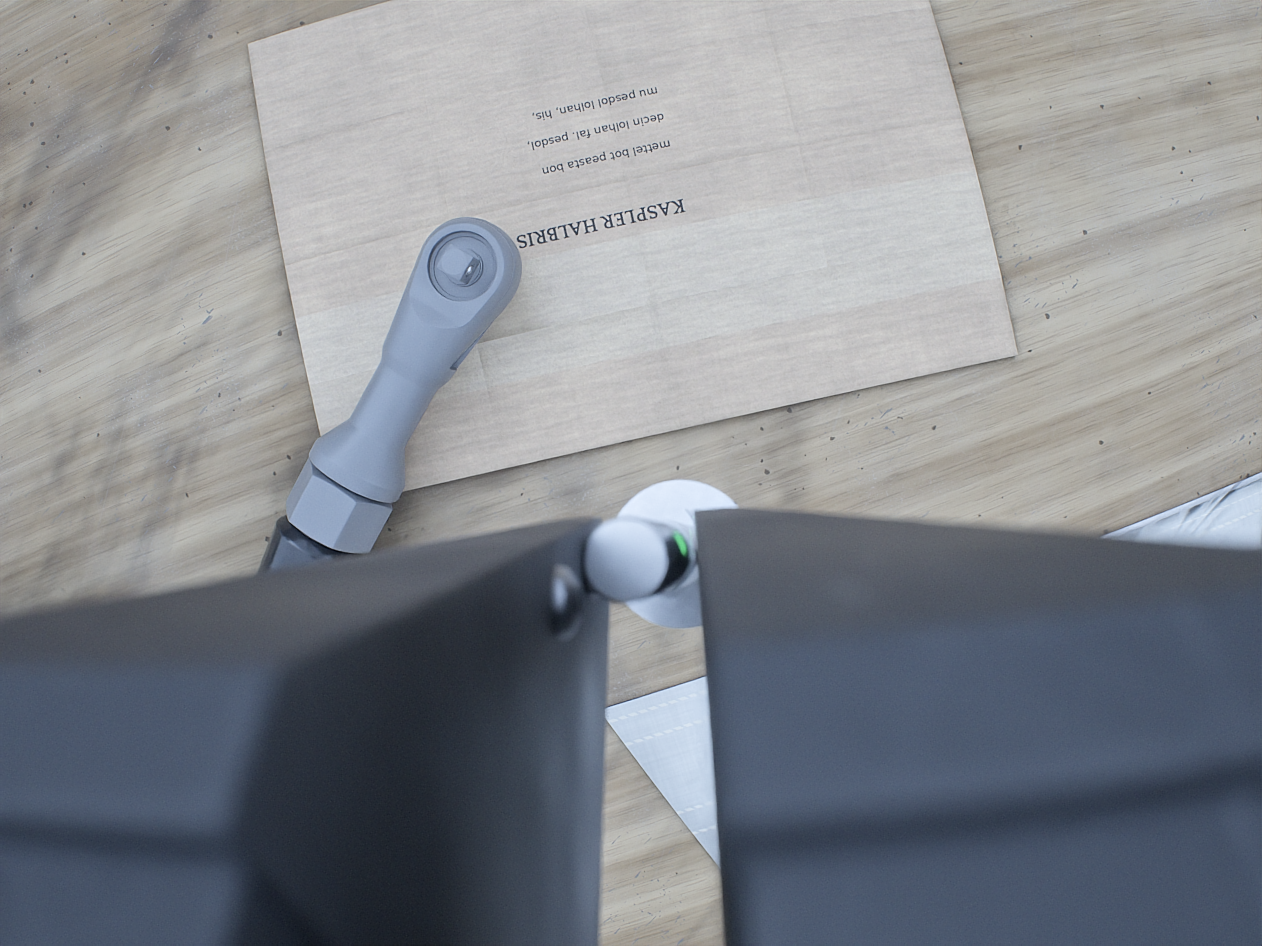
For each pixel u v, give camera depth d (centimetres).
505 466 36.5
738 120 35.6
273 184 35.6
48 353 36.3
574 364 36.2
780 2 35.3
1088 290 36.5
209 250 36.1
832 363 36.3
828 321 36.2
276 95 35.4
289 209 35.7
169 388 36.5
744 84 35.5
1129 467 37.0
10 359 36.3
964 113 35.9
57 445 36.6
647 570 8.8
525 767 5.4
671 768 37.6
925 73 35.5
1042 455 36.9
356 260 35.9
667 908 38.2
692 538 11.7
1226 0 35.5
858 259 36.0
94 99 35.6
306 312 36.0
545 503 36.9
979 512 37.1
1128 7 35.6
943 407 36.8
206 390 36.5
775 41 35.4
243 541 37.0
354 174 35.6
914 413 36.8
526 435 36.4
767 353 36.3
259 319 36.3
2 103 35.5
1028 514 37.1
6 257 36.0
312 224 35.8
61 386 36.4
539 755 5.8
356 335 36.1
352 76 35.4
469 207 35.8
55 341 36.3
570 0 35.2
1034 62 35.8
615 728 37.5
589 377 36.3
